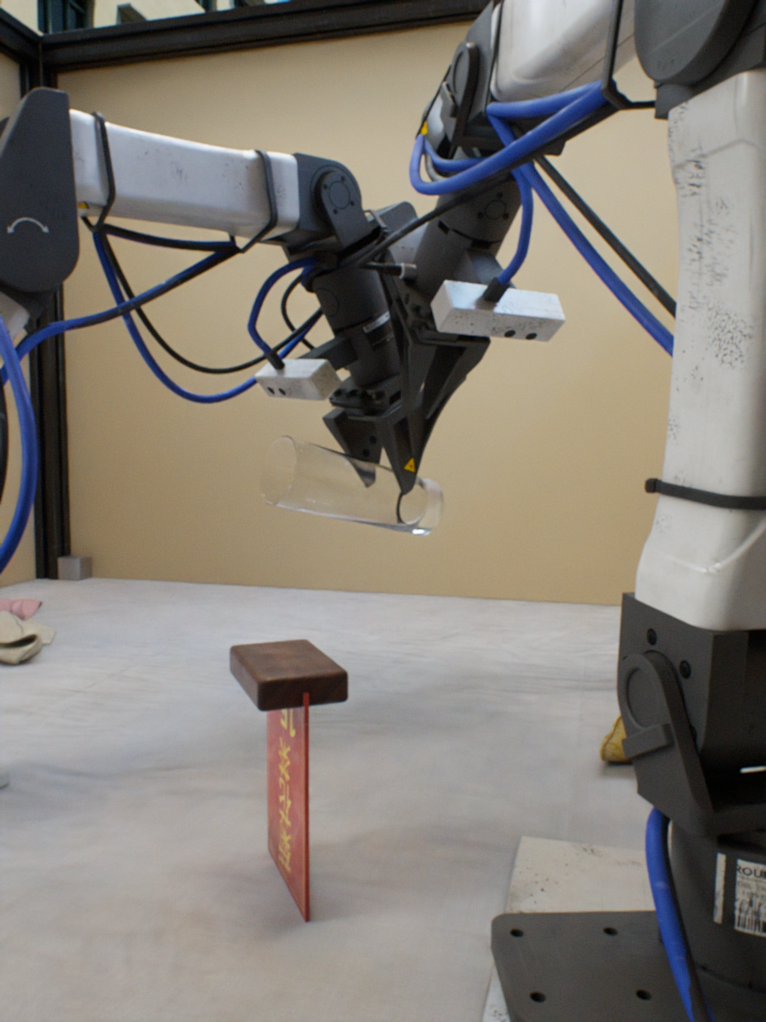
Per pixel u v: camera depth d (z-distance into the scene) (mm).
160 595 1194
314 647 429
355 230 671
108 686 754
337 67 1173
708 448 313
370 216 732
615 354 1109
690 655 310
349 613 1077
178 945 369
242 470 1262
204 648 893
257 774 558
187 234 1253
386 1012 327
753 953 300
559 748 608
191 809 505
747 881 299
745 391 295
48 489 1307
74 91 1281
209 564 1290
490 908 400
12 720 662
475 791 533
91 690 742
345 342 711
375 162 1171
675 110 313
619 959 329
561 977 318
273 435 1245
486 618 1051
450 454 1178
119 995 336
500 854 452
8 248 497
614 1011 299
